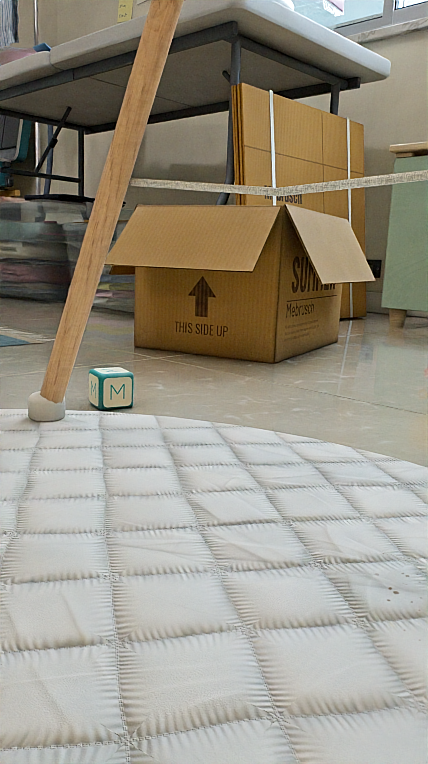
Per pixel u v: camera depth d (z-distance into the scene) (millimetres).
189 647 238
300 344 1124
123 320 1587
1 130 3564
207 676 222
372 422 674
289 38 1544
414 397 810
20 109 2456
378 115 2083
